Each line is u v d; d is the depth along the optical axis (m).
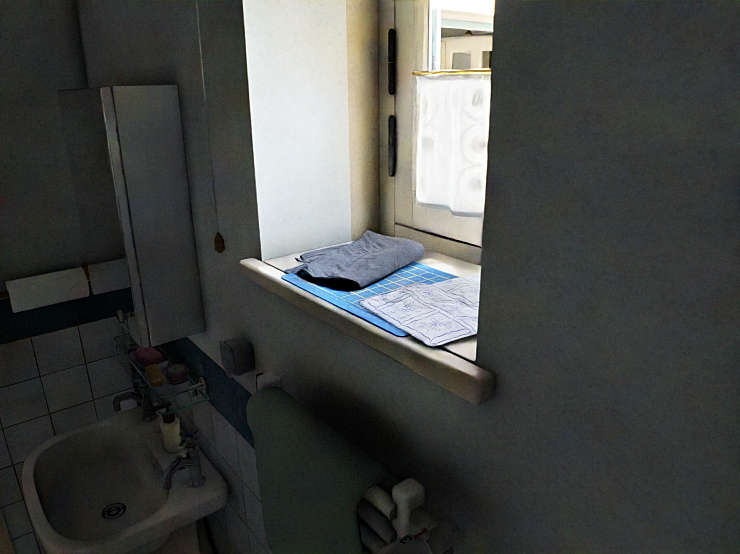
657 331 0.442
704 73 0.374
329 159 1.023
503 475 0.620
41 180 1.705
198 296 1.273
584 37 0.436
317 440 0.762
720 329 0.403
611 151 0.440
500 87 0.511
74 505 1.535
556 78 0.464
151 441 1.602
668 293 0.429
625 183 0.437
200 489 1.407
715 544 0.438
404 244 0.962
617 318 0.468
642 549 0.495
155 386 1.378
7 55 1.562
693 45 0.375
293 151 0.971
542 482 0.576
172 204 1.180
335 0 0.946
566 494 0.553
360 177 1.079
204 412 1.470
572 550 0.562
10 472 1.859
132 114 1.082
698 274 0.407
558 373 0.530
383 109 1.051
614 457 0.499
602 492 0.518
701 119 0.382
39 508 1.336
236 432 1.302
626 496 0.497
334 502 0.705
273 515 0.893
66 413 1.935
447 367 0.611
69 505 1.533
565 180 0.479
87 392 1.964
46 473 1.558
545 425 0.556
